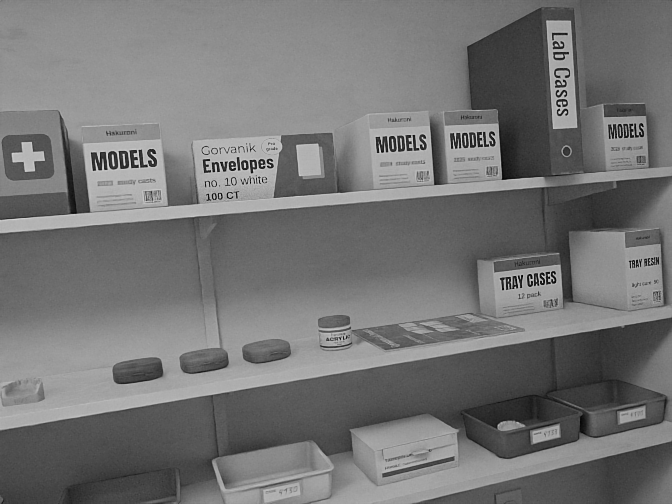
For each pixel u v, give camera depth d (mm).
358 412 1342
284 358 1122
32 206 930
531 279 1329
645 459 1421
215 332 1234
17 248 1134
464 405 1418
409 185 1103
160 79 1196
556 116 1134
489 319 1291
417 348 1110
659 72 1276
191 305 1230
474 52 1337
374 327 1310
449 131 1130
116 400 956
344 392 1331
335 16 1294
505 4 1410
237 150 1090
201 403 1243
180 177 1214
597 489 1536
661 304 1290
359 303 1334
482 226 1414
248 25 1242
